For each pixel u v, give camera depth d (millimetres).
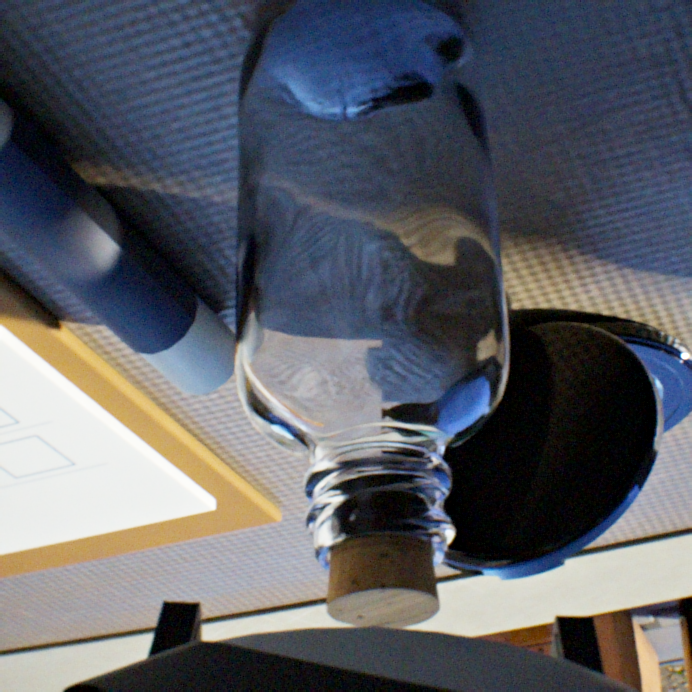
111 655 497
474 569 301
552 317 336
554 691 129
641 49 265
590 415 308
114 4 251
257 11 254
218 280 319
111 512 393
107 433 358
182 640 160
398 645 132
